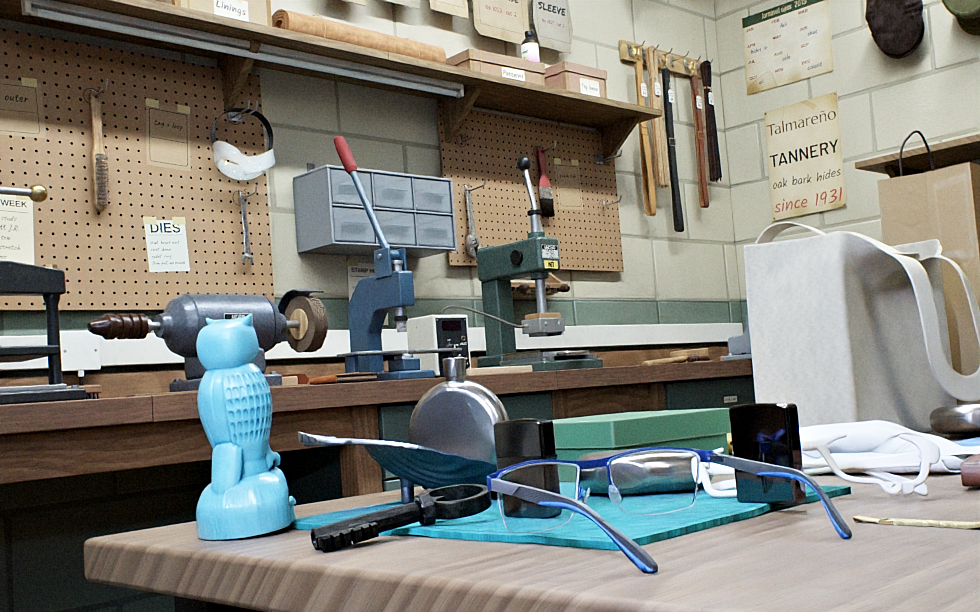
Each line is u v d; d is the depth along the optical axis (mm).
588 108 3347
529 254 2735
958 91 3510
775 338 1138
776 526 539
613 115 3459
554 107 3303
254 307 2084
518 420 613
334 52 2633
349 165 2460
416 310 2987
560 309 3405
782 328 1131
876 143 3714
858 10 3759
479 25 3216
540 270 2719
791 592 377
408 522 604
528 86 3079
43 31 2339
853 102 3774
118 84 2417
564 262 3403
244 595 581
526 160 2885
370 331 2403
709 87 4009
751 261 1163
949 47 3530
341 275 2820
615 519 581
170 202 2474
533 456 604
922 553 436
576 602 402
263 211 2644
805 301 1113
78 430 1729
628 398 2701
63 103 2326
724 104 4164
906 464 625
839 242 1092
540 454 601
